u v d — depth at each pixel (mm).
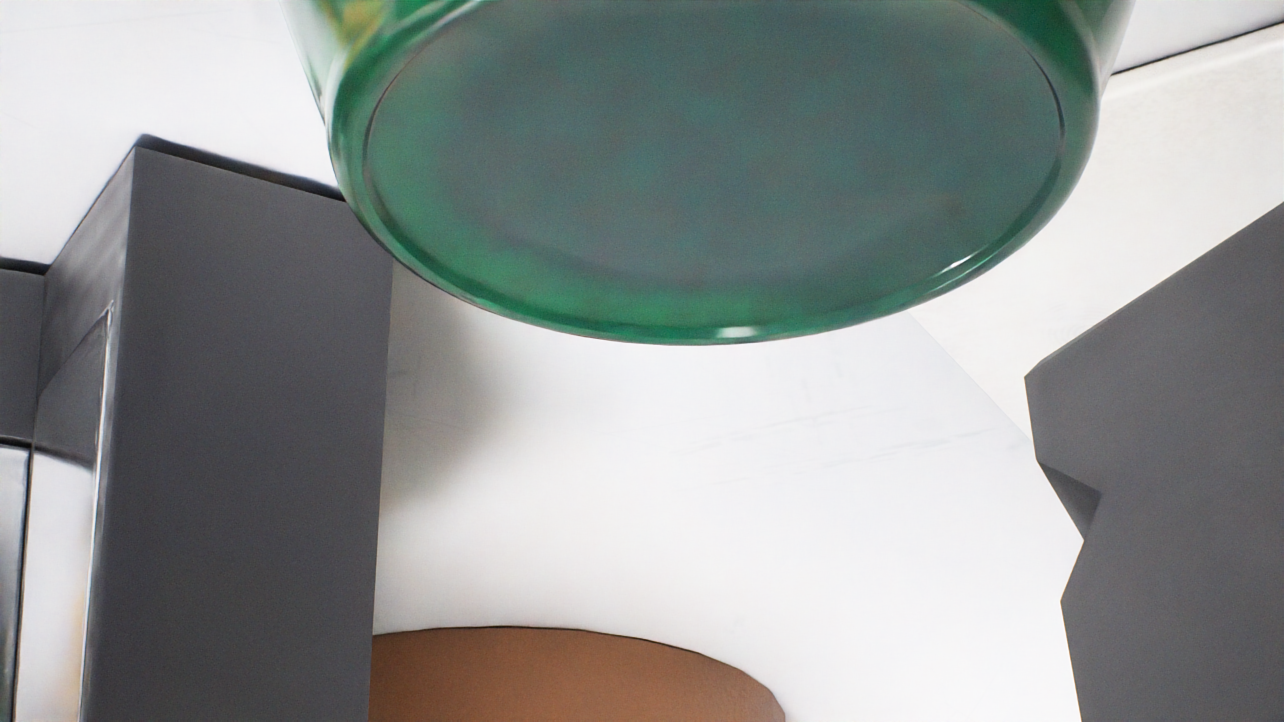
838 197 145
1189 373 60
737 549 350
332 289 253
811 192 144
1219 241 265
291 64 236
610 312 157
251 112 243
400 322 285
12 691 255
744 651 388
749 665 394
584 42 130
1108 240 264
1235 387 59
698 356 294
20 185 255
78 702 233
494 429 312
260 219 250
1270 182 254
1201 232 263
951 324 281
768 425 312
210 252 247
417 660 375
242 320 247
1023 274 271
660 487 329
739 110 136
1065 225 261
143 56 234
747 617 375
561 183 143
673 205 145
